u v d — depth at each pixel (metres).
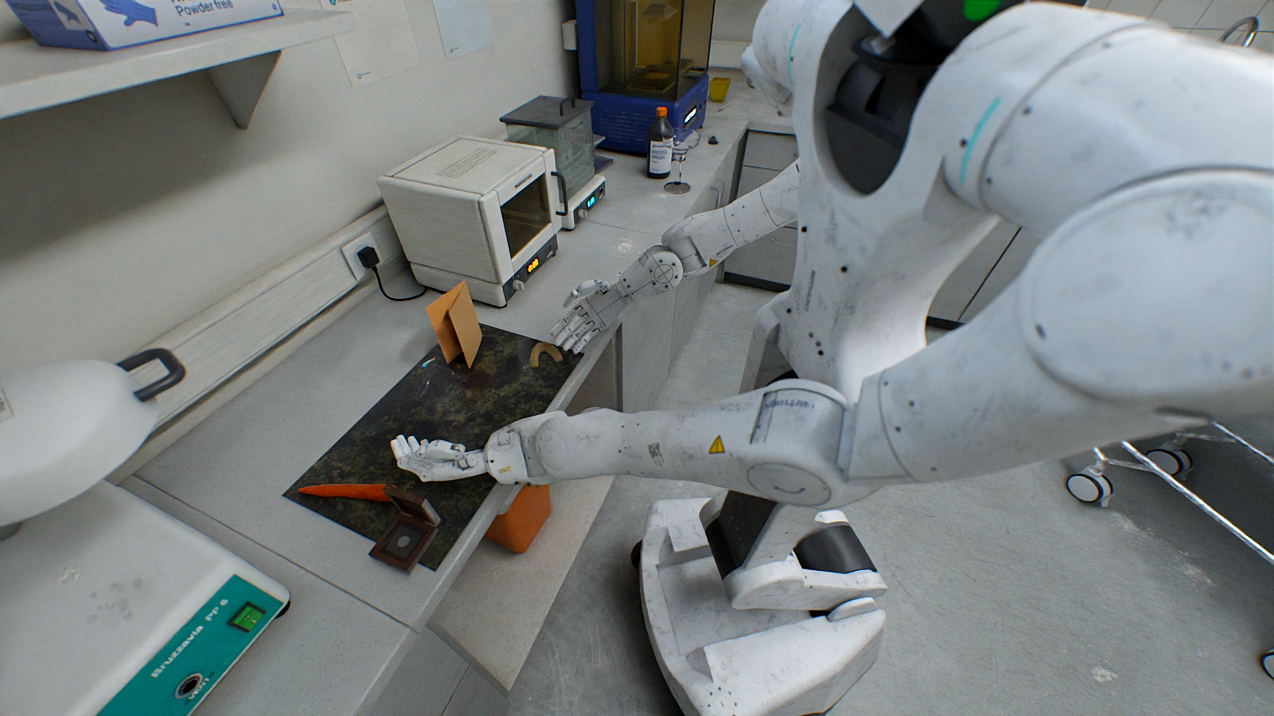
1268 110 0.172
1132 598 1.447
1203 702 1.259
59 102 0.440
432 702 0.771
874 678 1.310
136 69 0.481
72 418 0.377
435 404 0.880
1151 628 1.388
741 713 0.957
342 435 0.835
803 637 1.053
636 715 1.260
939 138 0.279
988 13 0.265
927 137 0.288
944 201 0.305
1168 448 1.709
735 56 2.337
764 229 0.795
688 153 1.746
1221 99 0.180
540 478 0.633
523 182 0.982
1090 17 0.231
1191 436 1.650
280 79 0.834
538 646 1.381
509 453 0.649
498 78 1.360
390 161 1.095
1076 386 0.205
